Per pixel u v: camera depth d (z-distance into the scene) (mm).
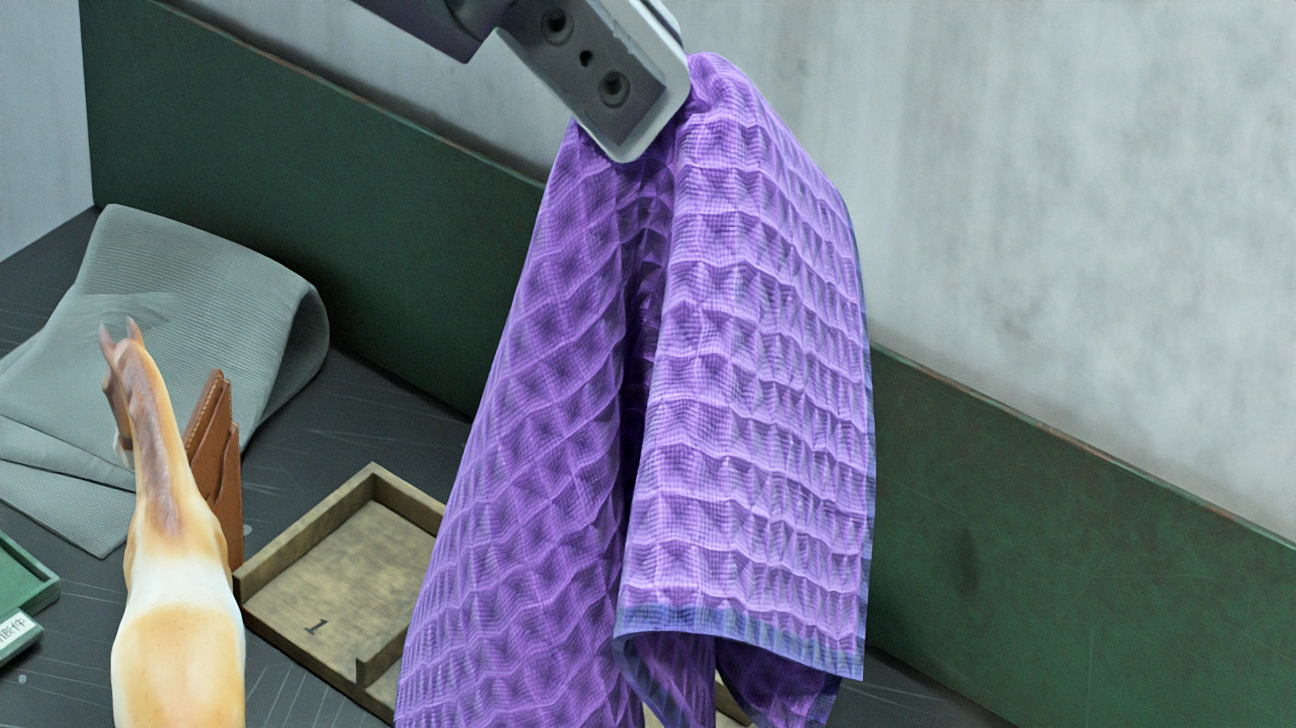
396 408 1176
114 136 1300
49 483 1127
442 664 512
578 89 448
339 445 1152
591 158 467
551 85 455
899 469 988
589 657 490
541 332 474
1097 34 883
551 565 484
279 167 1209
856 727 991
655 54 452
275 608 1043
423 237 1149
